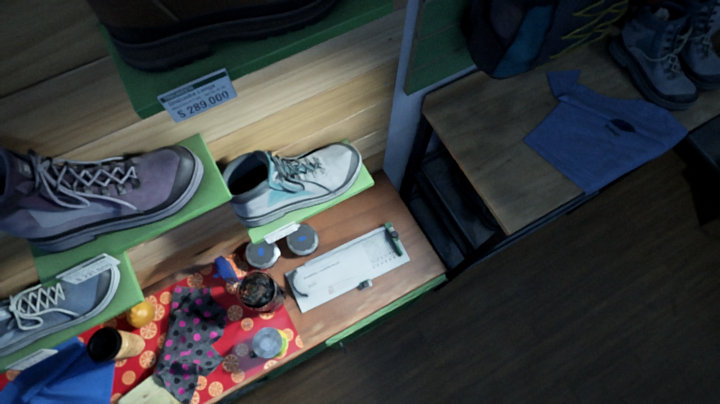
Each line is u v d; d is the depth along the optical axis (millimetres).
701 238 2164
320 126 949
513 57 741
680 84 1123
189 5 406
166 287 1243
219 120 750
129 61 443
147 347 1184
